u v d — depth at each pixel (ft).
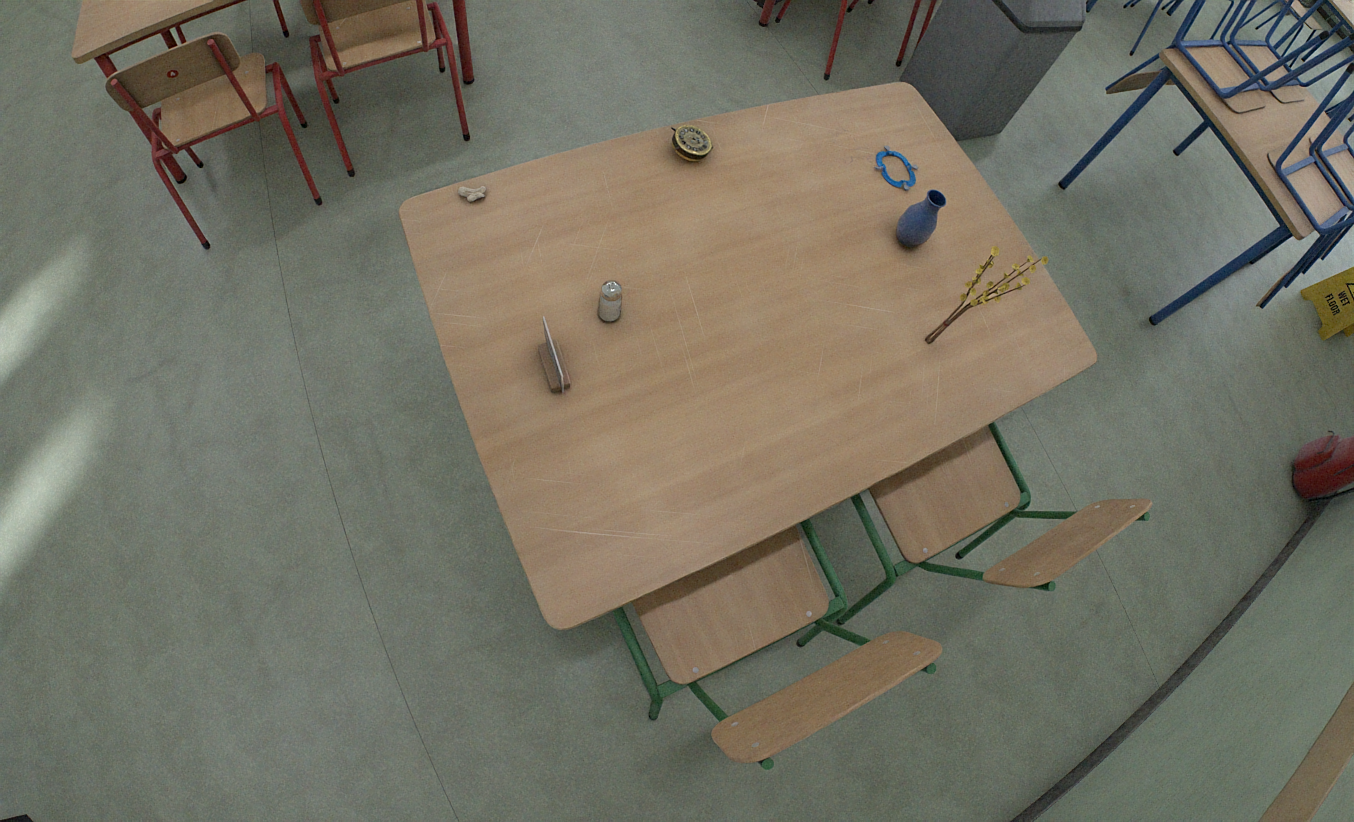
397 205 6.185
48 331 4.981
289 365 5.415
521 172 3.798
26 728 3.729
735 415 3.480
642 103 7.199
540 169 3.828
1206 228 8.613
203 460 4.958
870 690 2.833
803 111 4.396
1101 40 10.029
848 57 8.182
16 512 4.341
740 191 4.023
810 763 5.030
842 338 3.768
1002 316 4.063
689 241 3.819
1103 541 3.279
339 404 5.387
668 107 7.242
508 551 5.238
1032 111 8.600
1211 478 6.863
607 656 5.083
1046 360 4.009
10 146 5.564
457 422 5.537
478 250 3.560
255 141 6.176
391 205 6.174
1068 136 8.574
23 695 3.821
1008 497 4.638
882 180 4.288
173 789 3.943
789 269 3.873
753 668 5.246
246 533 4.837
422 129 6.572
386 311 5.771
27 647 3.978
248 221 5.829
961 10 6.660
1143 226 8.213
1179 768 4.272
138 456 4.826
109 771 3.836
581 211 3.767
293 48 6.735
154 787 3.903
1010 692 5.519
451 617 4.963
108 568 4.431
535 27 7.414
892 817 4.953
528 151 6.684
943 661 5.528
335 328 5.621
